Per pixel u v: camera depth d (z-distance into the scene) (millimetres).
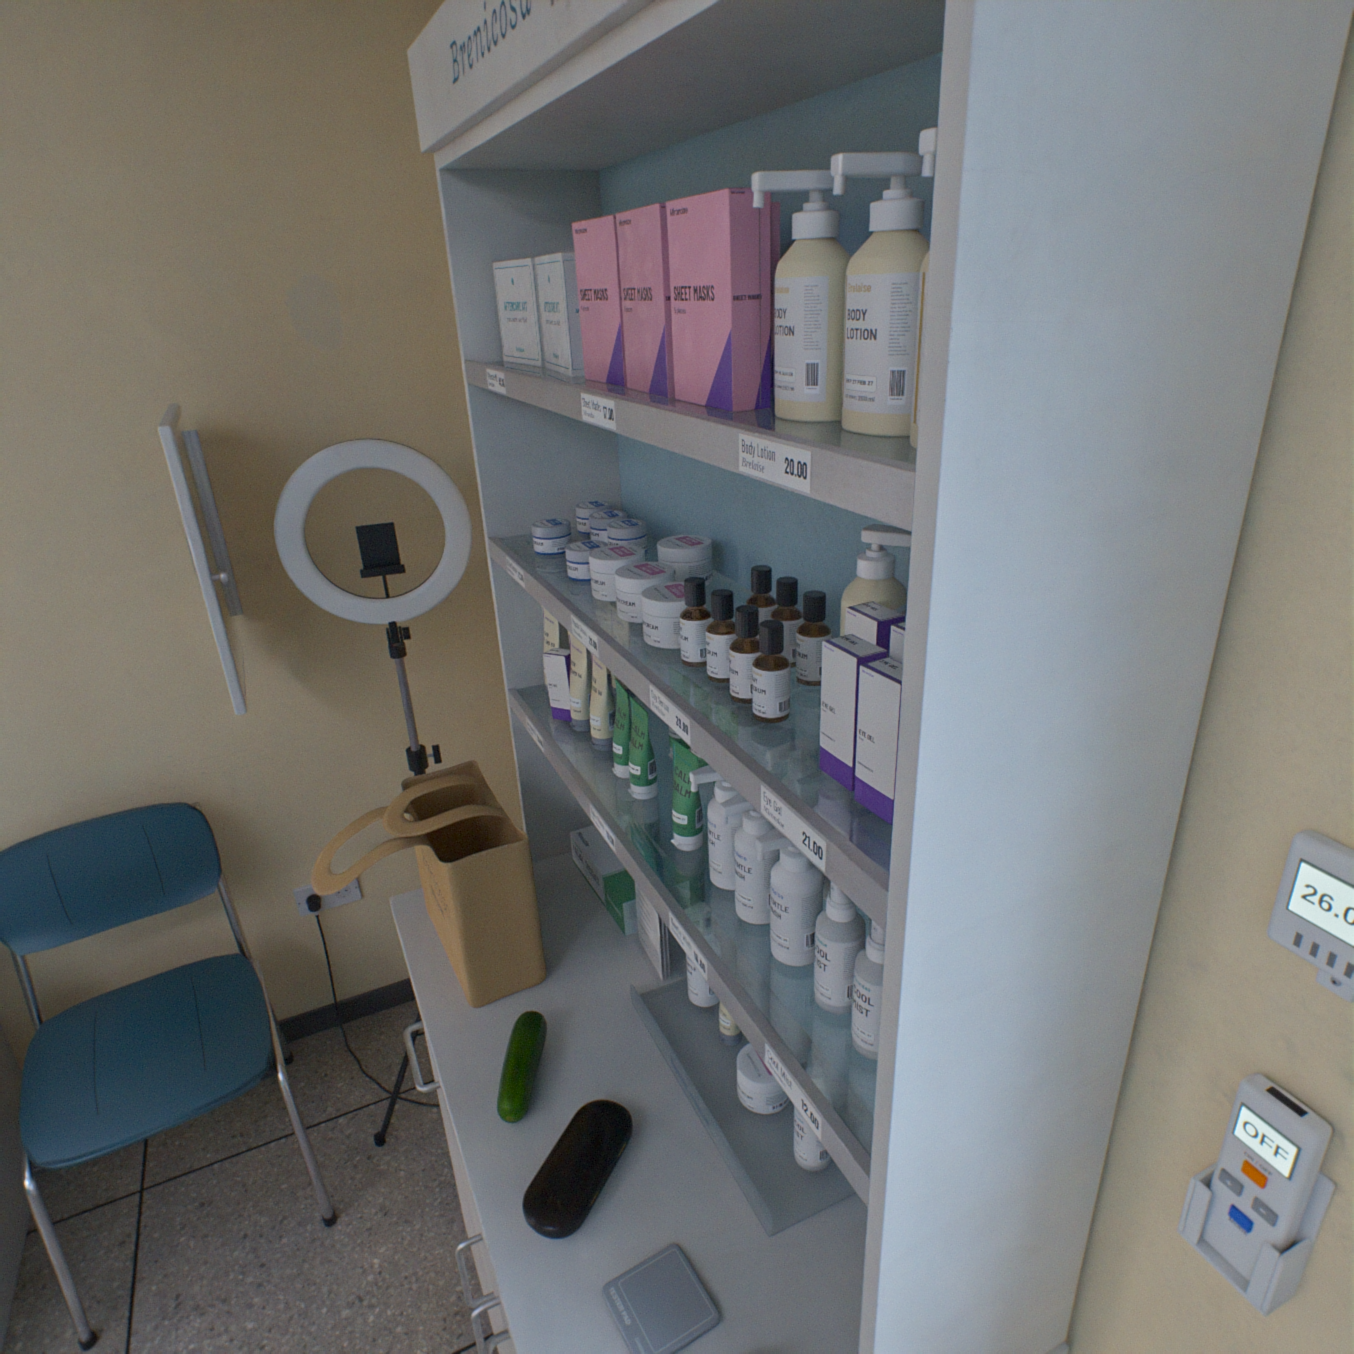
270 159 1721
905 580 805
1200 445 487
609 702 1211
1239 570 550
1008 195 380
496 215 1190
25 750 1897
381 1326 1734
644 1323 865
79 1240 1919
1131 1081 720
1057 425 438
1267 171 438
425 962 1355
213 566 1636
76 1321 1694
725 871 940
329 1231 1914
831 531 896
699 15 526
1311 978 563
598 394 796
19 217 1595
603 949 1365
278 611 2017
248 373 1830
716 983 837
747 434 572
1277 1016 590
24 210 1595
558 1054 1183
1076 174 391
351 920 2368
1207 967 632
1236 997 615
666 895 939
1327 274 473
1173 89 398
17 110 1545
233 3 1618
